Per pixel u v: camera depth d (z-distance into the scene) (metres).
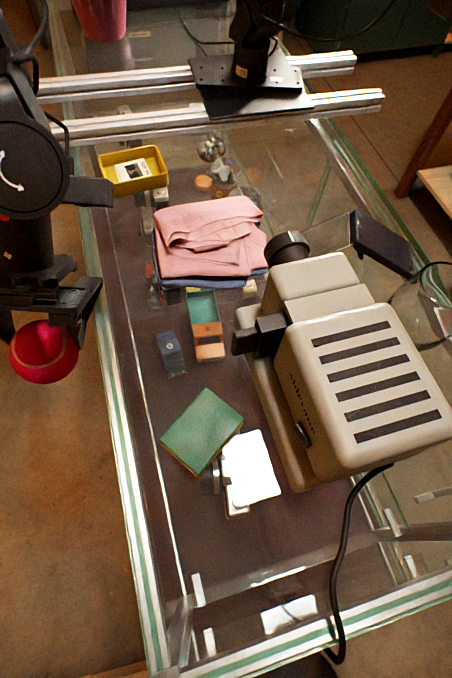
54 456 1.339
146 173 0.634
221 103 0.688
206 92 0.702
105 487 1.299
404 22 2.444
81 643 1.100
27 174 0.224
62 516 1.252
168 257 0.524
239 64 0.680
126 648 1.098
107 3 0.768
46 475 1.309
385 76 2.591
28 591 1.153
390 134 2.290
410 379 0.338
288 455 0.394
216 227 0.551
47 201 0.235
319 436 0.338
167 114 0.678
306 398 0.348
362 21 2.367
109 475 1.317
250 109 0.683
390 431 0.315
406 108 2.424
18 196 0.226
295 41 2.762
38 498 1.274
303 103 0.699
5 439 1.360
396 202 2.015
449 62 2.713
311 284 0.396
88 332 1.576
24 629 1.109
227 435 0.420
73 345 0.394
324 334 0.357
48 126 0.272
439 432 0.319
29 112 0.241
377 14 2.356
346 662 1.104
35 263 0.307
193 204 0.567
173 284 0.525
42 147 0.222
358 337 0.357
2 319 0.377
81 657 1.085
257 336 0.398
